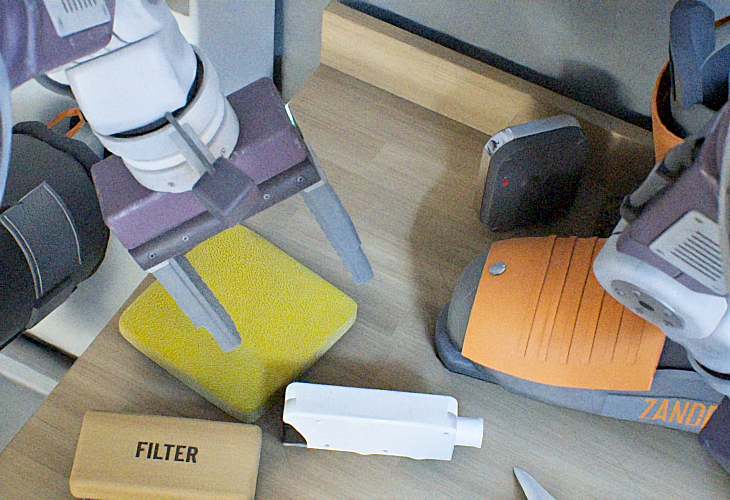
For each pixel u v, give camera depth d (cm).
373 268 115.8
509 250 106.8
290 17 132.5
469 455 105.9
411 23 125.8
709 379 76.6
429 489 104.0
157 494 98.9
